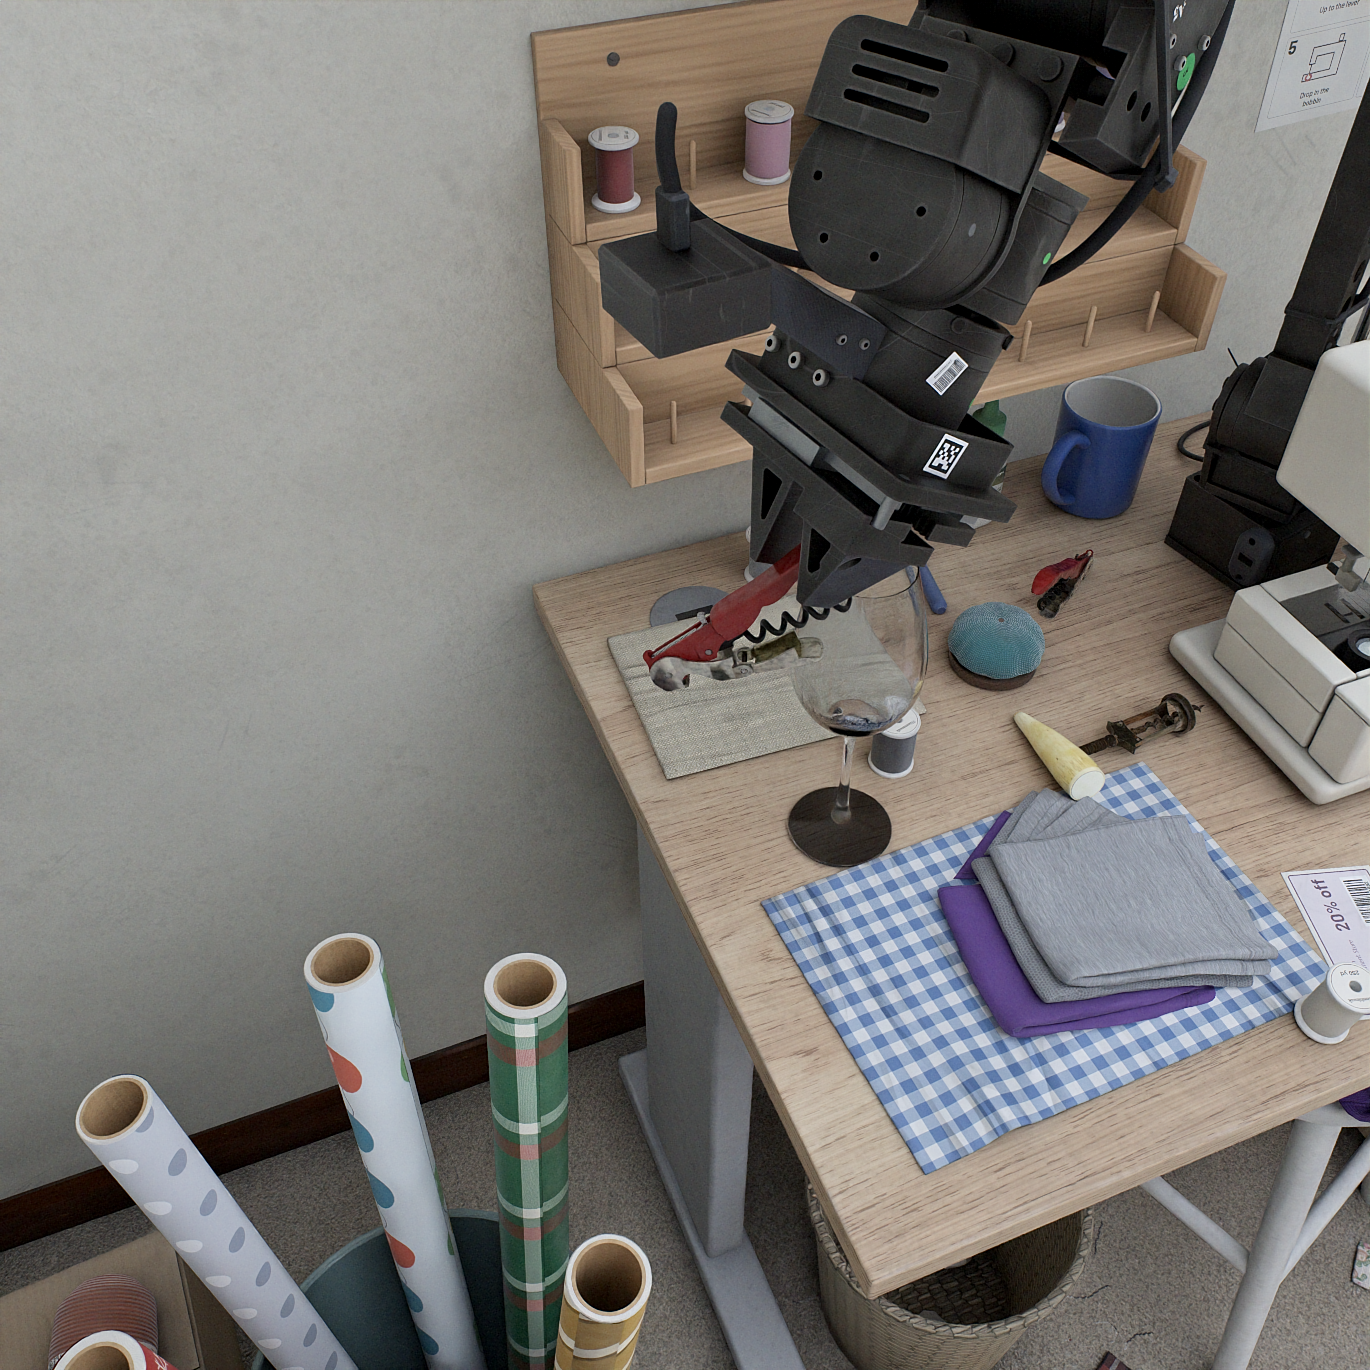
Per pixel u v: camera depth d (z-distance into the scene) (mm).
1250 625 930
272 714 1108
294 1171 1520
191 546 973
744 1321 1362
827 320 450
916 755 955
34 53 731
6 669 984
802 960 832
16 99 743
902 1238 712
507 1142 866
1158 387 1244
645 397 899
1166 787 929
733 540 1128
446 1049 1535
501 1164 889
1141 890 837
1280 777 938
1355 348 801
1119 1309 1406
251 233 840
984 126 385
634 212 867
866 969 828
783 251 491
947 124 382
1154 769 944
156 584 984
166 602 997
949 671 1015
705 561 1109
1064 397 1105
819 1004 812
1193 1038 791
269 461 951
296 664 1082
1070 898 834
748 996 817
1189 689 1000
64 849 1122
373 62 799
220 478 945
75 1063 1311
